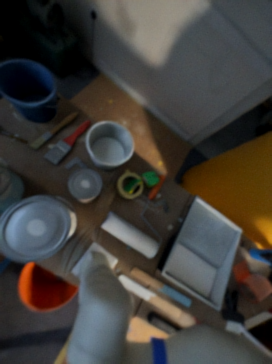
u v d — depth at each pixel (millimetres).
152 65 1335
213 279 641
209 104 1348
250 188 883
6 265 1038
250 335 594
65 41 1298
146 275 564
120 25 1213
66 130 590
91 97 1548
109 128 549
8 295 1009
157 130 1738
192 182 1432
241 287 677
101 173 599
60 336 1050
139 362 215
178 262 606
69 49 1337
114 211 582
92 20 1295
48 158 534
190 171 1623
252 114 2455
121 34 1264
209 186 1196
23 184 502
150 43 1205
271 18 809
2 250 326
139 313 532
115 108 1615
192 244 628
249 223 920
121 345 218
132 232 524
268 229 834
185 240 621
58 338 1044
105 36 1346
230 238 678
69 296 904
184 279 598
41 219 367
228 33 925
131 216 600
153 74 1396
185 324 576
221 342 221
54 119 584
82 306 231
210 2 865
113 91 1655
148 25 1117
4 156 502
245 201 912
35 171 522
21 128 538
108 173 608
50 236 365
